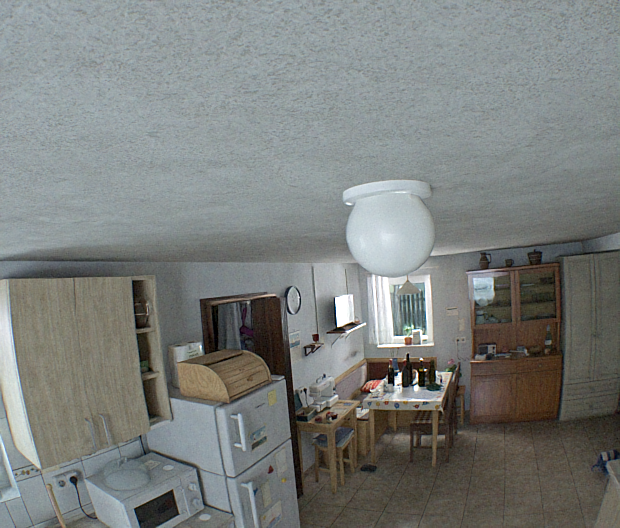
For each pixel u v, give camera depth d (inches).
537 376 146.07
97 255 57.09
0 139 10.73
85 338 51.87
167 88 10.42
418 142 17.36
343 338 177.60
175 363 75.05
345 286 185.18
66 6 5.55
